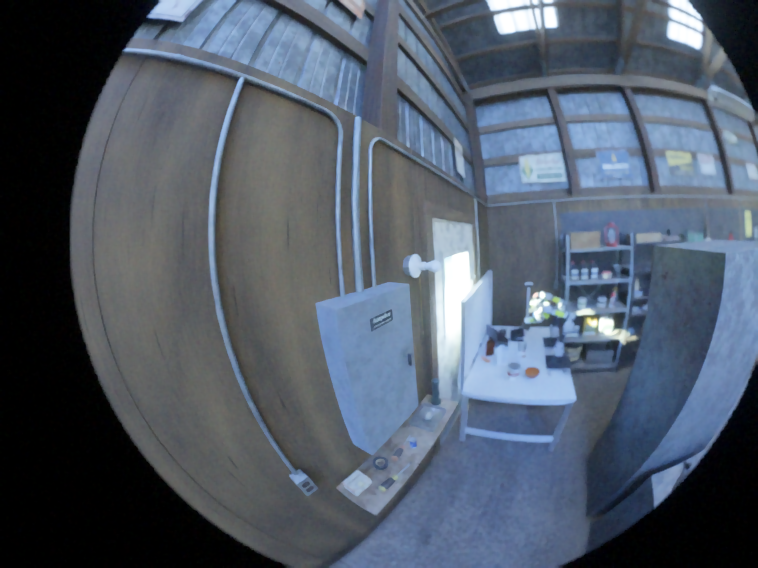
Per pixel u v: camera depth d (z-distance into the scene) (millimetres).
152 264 163
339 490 370
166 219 197
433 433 770
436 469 1000
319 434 439
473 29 2011
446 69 2351
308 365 486
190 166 238
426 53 1854
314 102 532
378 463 560
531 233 2658
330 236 619
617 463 333
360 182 746
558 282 2428
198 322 244
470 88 3132
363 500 342
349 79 888
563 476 623
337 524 260
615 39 1228
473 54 2434
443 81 2284
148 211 155
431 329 1173
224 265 323
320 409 477
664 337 466
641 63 1309
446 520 488
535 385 1192
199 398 181
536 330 2134
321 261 583
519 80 2533
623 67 1460
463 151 2609
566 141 2335
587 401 1359
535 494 557
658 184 1630
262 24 372
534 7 1306
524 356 1621
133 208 119
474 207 2271
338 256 627
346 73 860
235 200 350
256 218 403
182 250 232
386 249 873
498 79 2825
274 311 427
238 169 350
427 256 1173
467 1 1302
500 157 2967
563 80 2178
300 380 449
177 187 215
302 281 517
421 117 1644
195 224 261
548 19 1496
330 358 532
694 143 1149
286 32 487
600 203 2149
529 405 1625
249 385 311
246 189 375
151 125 122
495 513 487
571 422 1174
